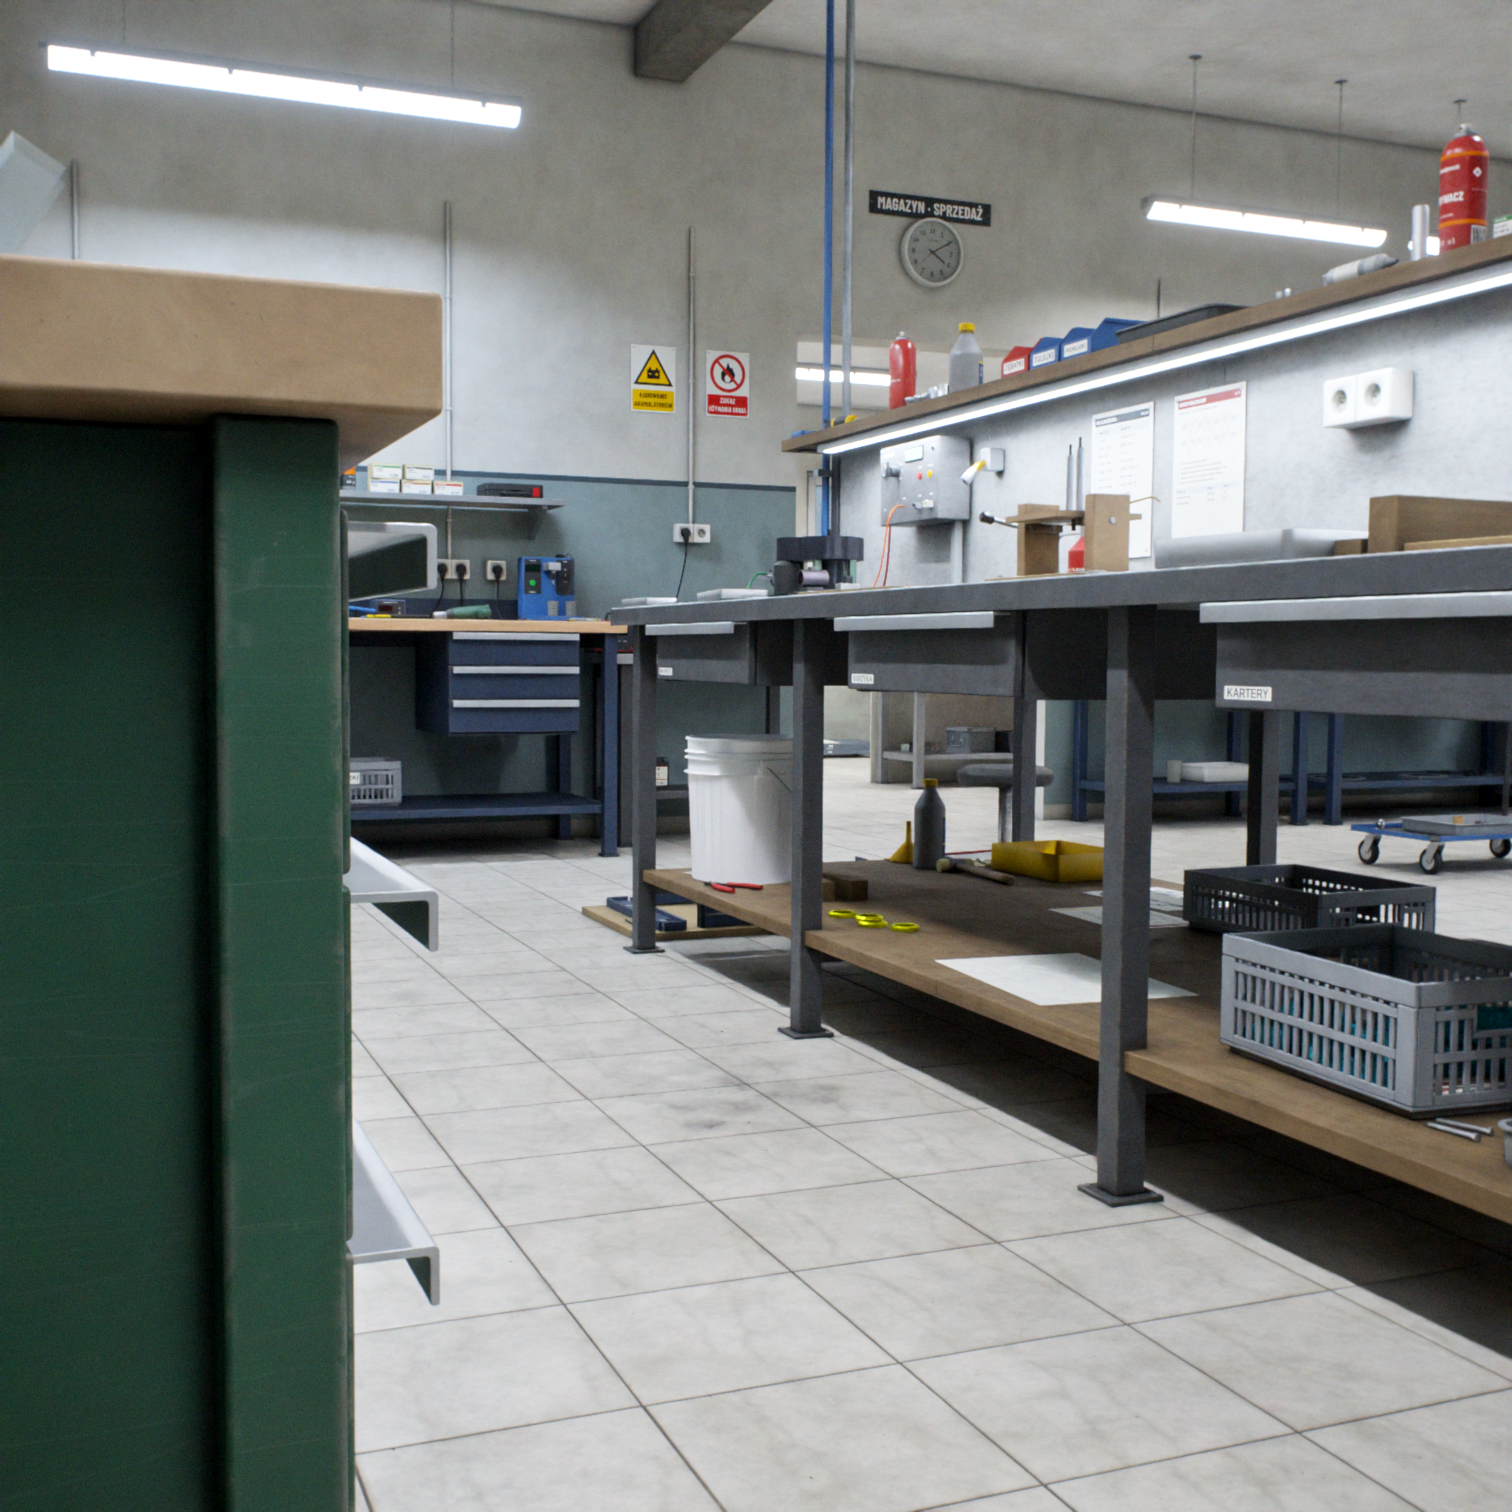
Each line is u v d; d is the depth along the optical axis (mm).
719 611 3741
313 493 556
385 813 6257
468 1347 1931
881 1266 2197
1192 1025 2624
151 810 581
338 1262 575
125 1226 587
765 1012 3747
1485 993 2108
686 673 4023
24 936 569
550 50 7036
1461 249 2390
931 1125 2857
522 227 7037
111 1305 586
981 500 3951
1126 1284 2140
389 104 5999
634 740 4474
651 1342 1949
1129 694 2417
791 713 7631
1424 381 2671
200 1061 593
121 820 578
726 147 7351
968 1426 1743
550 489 7150
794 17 7040
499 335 7028
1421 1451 1695
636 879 4479
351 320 538
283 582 555
